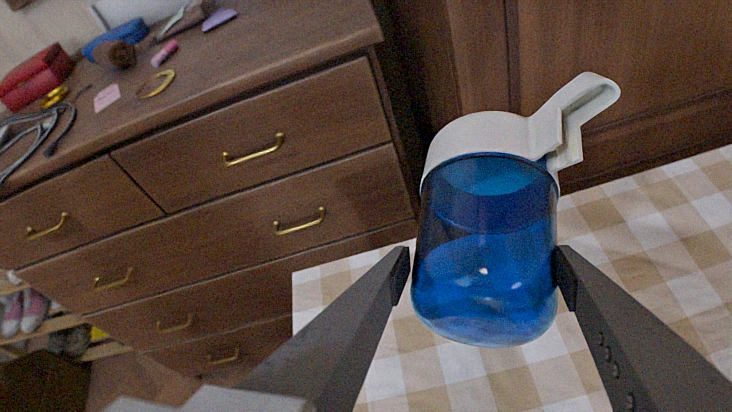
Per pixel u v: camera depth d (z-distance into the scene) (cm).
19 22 86.2
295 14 62.7
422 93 79.9
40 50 92.3
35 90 83.0
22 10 84.4
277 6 67.9
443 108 58.4
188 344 110.9
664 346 7.5
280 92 57.7
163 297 92.4
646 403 6.3
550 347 34.5
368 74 57.2
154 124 57.8
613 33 40.0
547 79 43.6
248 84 55.2
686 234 36.4
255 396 7.1
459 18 37.5
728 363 28.5
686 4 37.8
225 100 59.8
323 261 89.2
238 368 134.1
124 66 75.3
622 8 37.9
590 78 13.9
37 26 87.9
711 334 30.3
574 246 39.7
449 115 54.9
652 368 6.9
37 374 127.6
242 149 64.2
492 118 16.1
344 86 58.2
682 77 44.9
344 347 9.0
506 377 34.2
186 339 110.0
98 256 79.1
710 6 37.9
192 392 133.4
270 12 67.0
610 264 37.3
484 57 40.9
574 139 14.9
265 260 86.5
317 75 56.4
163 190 68.5
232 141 62.9
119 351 146.9
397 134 68.3
